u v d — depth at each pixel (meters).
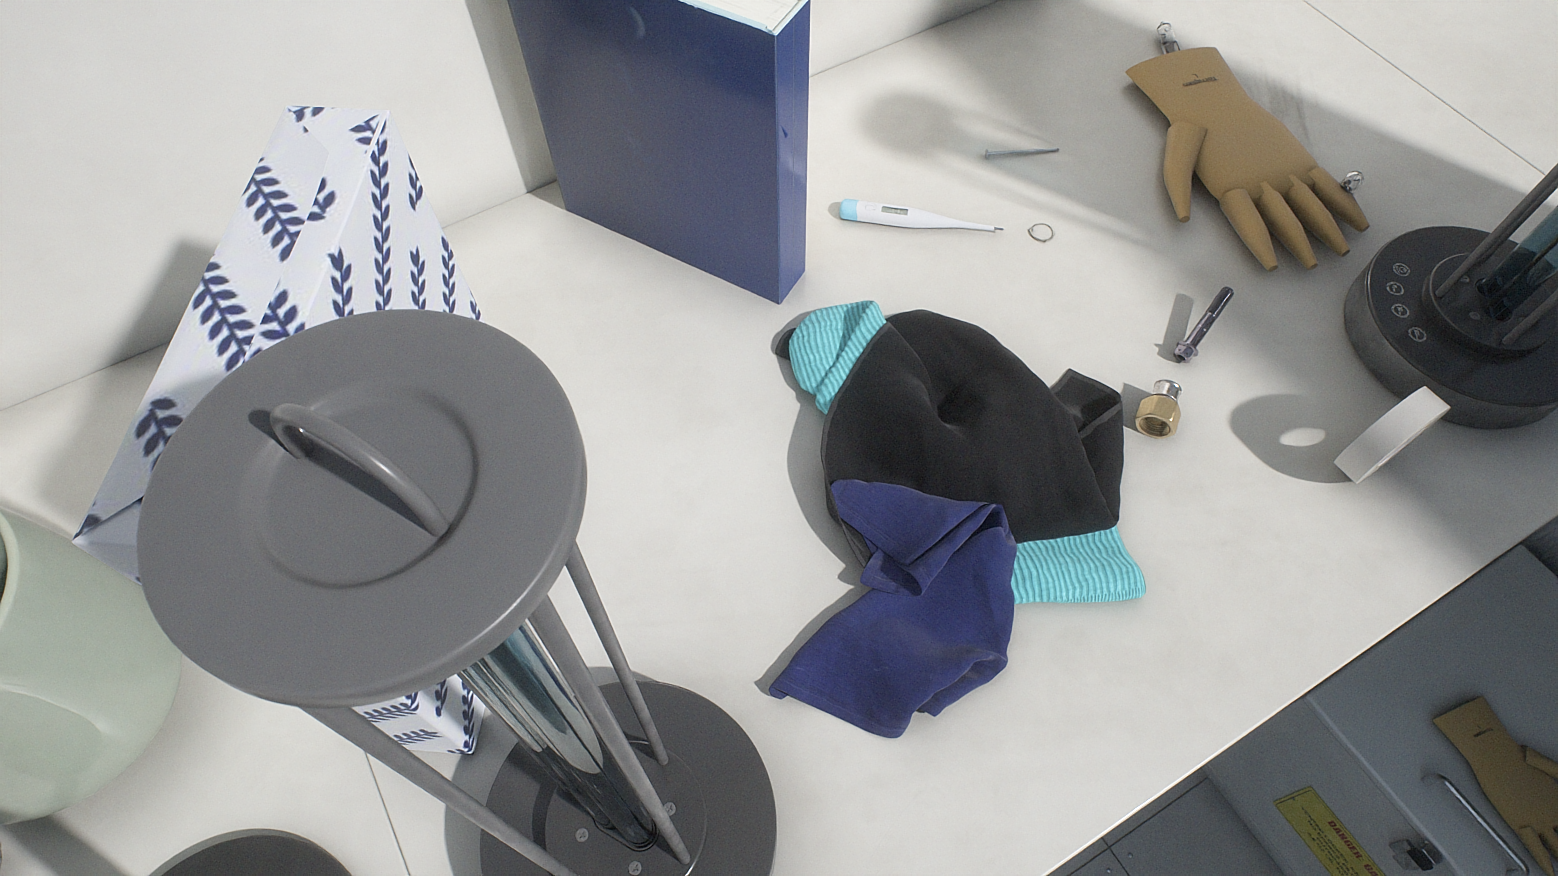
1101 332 0.724
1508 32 0.894
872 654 0.584
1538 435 0.677
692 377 0.707
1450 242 0.721
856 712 0.581
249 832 0.551
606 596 0.622
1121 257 0.761
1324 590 0.620
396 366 0.203
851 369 0.680
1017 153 0.817
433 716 0.507
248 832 0.551
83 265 0.648
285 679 0.168
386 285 0.427
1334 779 1.470
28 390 0.698
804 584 0.625
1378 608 0.613
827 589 0.623
